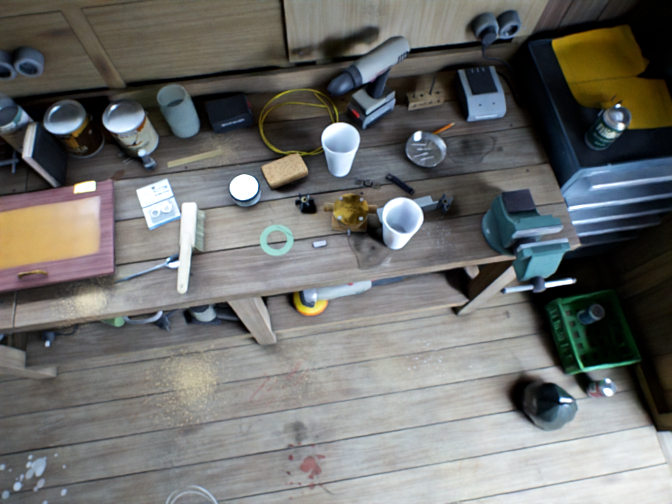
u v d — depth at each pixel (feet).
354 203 3.680
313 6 3.646
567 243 3.398
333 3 3.649
